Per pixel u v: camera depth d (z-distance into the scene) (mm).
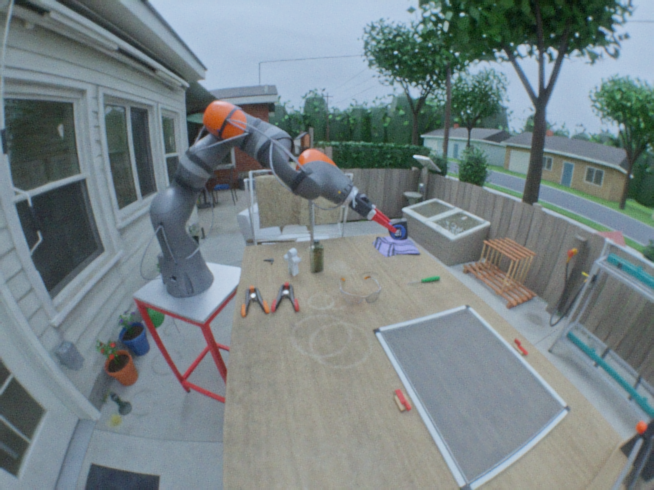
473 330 642
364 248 1209
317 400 477
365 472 318
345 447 370
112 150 1690
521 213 2119
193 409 1124
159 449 835
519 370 471
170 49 1799
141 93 1787
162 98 2308
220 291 969
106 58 1097
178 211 812
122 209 1714
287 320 733
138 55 1358
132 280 1742
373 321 723
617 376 688
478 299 783
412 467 315
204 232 3812
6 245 509
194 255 931
